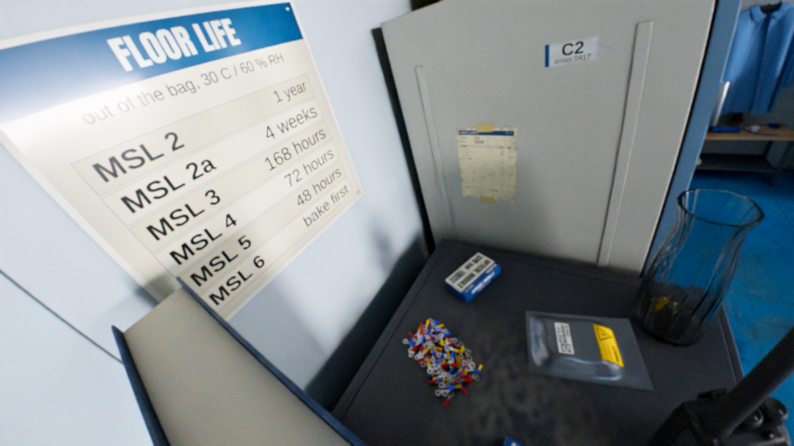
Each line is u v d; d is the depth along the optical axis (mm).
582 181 402
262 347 354
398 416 350
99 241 215
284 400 114
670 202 351
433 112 478
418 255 687
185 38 249
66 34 186
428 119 491
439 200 593
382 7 482
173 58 244
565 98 354
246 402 117
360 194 479
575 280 443
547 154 409
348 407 376
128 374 139
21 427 182
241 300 321
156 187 244
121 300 232
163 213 250
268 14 312
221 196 292
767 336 1230
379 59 490
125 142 223
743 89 1940
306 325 412
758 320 1301
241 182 309
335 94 415
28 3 169
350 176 454
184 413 120
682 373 297
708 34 254
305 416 106
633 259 423
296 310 394
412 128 523
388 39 446
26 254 183
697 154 307
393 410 358
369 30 461
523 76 368
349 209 466
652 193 357
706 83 269
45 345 194
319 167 399
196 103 264
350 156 450
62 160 192
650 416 276
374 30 472
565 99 355
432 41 409
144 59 226
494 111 418
